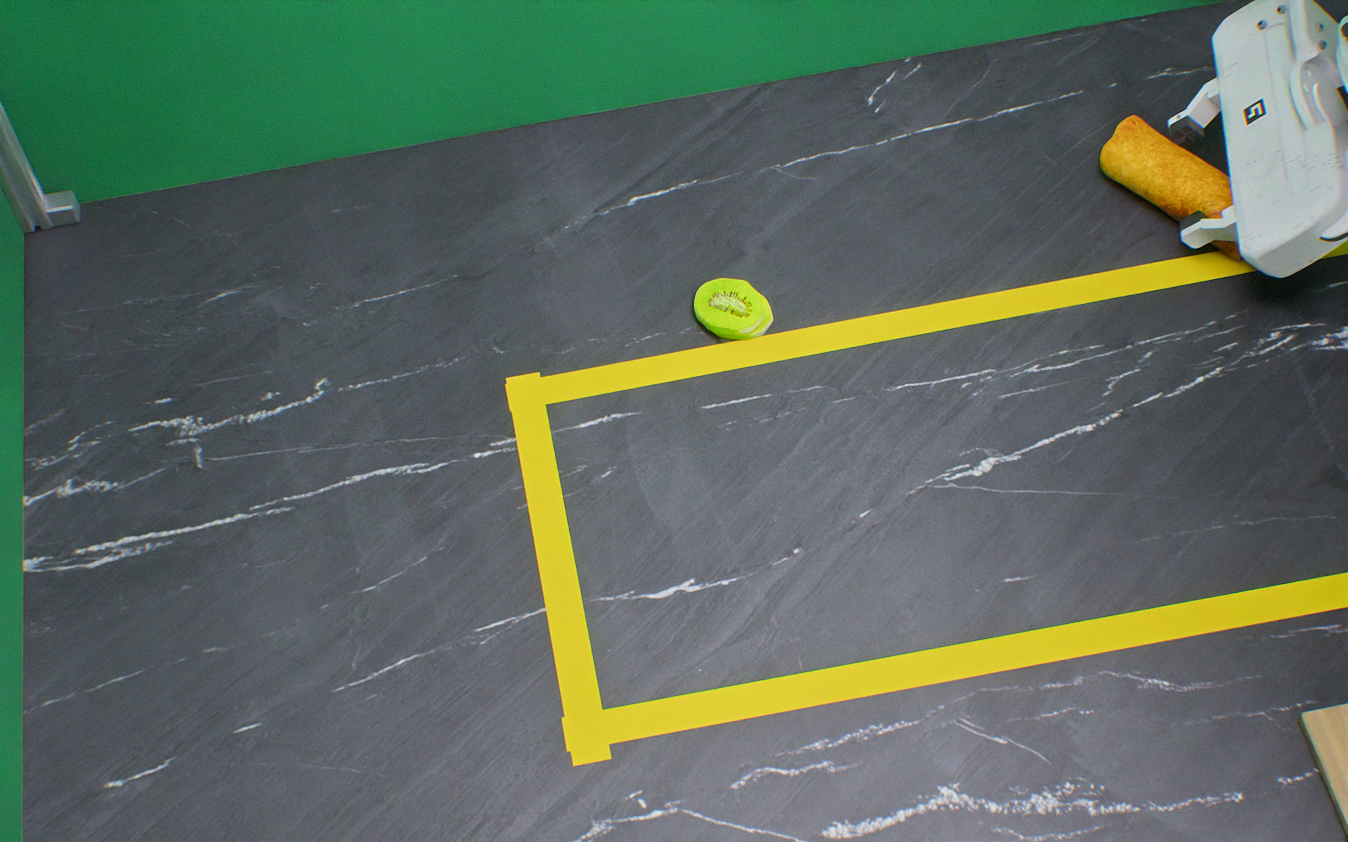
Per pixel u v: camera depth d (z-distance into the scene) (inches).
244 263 52.84
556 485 48.08
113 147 52.94
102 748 44.59
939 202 52.74
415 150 54.93
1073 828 42.19
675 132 54.78
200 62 51.09
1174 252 51.29
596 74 54.16
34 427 50.01
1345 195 46.26
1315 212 46.38
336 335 51.22
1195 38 55.80
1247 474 47.18
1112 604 45.32
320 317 51.60
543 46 52.93
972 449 48.04
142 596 46.89
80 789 44.02
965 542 46.51
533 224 53.08
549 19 52.18
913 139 54.13
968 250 51.72
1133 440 47.93
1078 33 56.17
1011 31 55.89
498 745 44.09
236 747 44.42
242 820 43.37
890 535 46.73
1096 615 45.17
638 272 51.90
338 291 52.09
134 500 48.53
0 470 47.15
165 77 51.28
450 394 49.89
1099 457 47.70
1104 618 45.11
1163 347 49.52
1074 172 53.10
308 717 44.76
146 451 49.38
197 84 51.69
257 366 50.76
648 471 48.19
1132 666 44.36
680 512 47.44
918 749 43.47
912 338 50.12
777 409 49.06
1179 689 43.97
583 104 55.01
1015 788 42.80
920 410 48.80
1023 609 45.37
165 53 50.62
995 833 42.22
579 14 52.24
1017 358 49.57
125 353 51.26
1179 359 49.28
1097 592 45.52
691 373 49.85
